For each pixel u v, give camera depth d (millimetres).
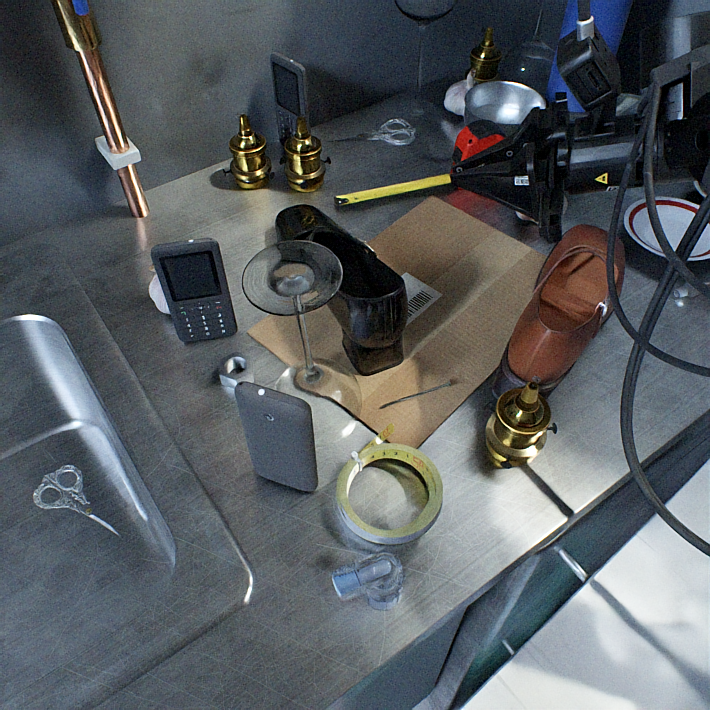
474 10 916
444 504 524
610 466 545
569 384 599
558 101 576
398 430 563
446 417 572
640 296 671
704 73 444
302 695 436
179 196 780
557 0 1002
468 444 559
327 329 638
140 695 436
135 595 646
